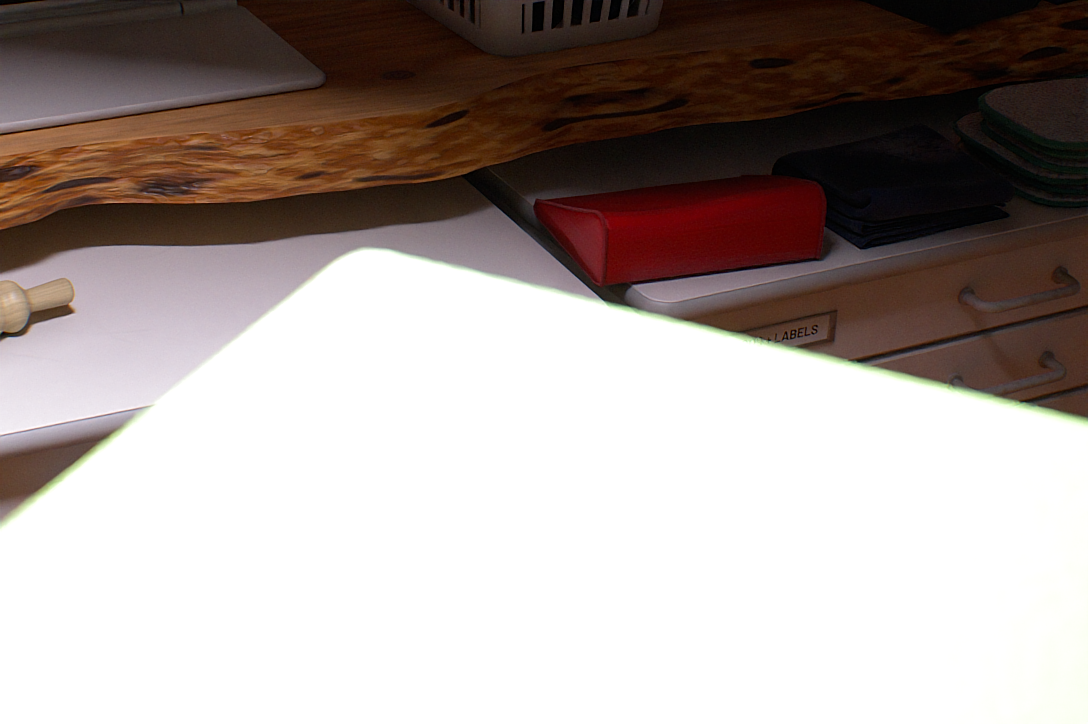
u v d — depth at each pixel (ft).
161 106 4.893
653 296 4.857
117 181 4.791
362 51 5.338
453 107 5.057
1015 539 0.613
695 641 0.560
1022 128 5.447
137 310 4.650
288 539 0.592
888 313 5.256
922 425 0.670
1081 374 5.703
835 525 0.615
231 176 4.833
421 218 5.166
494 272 4.922
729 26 5.670
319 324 0.708
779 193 4.983
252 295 4.746
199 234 5.013
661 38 5.554
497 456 0.638
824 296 5.127
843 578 0.590
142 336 4.544
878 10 5.861
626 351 0.703
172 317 4.630
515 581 0.580
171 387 4.355
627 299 4.915
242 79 5.042
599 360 0.696
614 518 0.611
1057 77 6.322
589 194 5.353
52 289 4.550
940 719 0.536
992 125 5.636
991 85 6.228
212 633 0.551
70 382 4.350
